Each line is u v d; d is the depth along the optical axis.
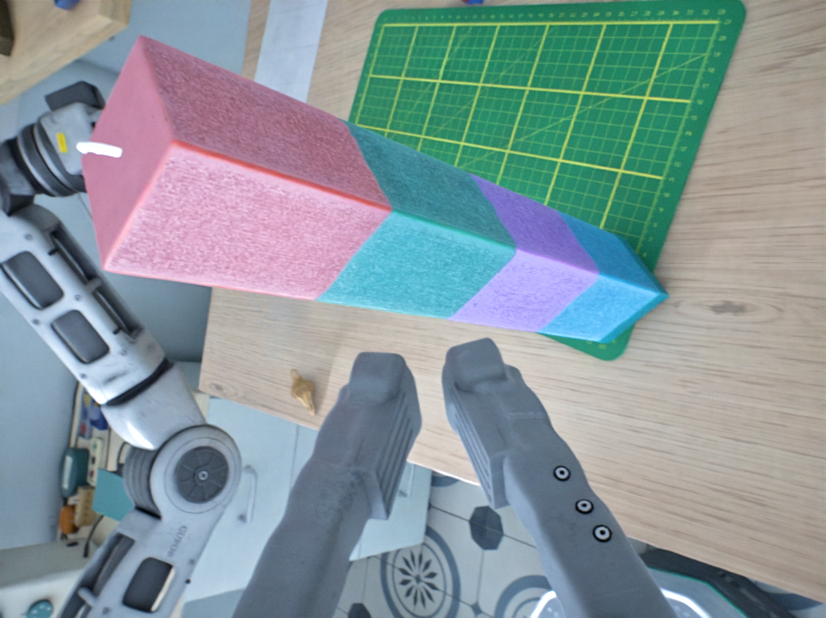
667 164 0.396
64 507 1.402
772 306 0.349
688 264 0.384
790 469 0.335
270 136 0.189
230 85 0.193
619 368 0.407
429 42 0.561
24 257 0.521
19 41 0.977
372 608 1.778
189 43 1.299
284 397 0.661
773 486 0.339
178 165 0.160
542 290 0.306
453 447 0.496
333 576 0.142
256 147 0.179
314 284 0.225
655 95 0.407
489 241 0.250
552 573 0.137
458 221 0.241
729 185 0.372
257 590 0.133
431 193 0.242
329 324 0.622
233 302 0.755
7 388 1.414
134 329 0.600
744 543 0.346
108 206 0.180
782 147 0.355
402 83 0.580
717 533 0.356
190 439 0.583
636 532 0.388
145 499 0.569
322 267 0.219
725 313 0.366
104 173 0.186
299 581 0.134
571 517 0.137
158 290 1.649
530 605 1.432
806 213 0.343
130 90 0.178
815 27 0.350
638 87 0.416
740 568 0.346
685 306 0.382
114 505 1.176
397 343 0.552
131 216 0.168
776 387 0.343
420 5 0.580
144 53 0.174
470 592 1.551
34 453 1.462
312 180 0.187
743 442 0.352
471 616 1.541
